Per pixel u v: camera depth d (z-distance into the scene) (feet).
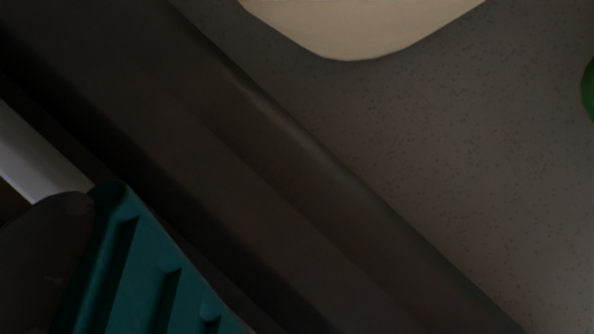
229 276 0.981
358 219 0.945
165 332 0.236
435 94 0.946
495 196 0.950
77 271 0.223
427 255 0.947
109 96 0.954
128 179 0.976
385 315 0.956
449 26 0.941
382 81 0.948
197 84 0.944
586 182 0.945
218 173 0.954
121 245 0.233
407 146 0.951
